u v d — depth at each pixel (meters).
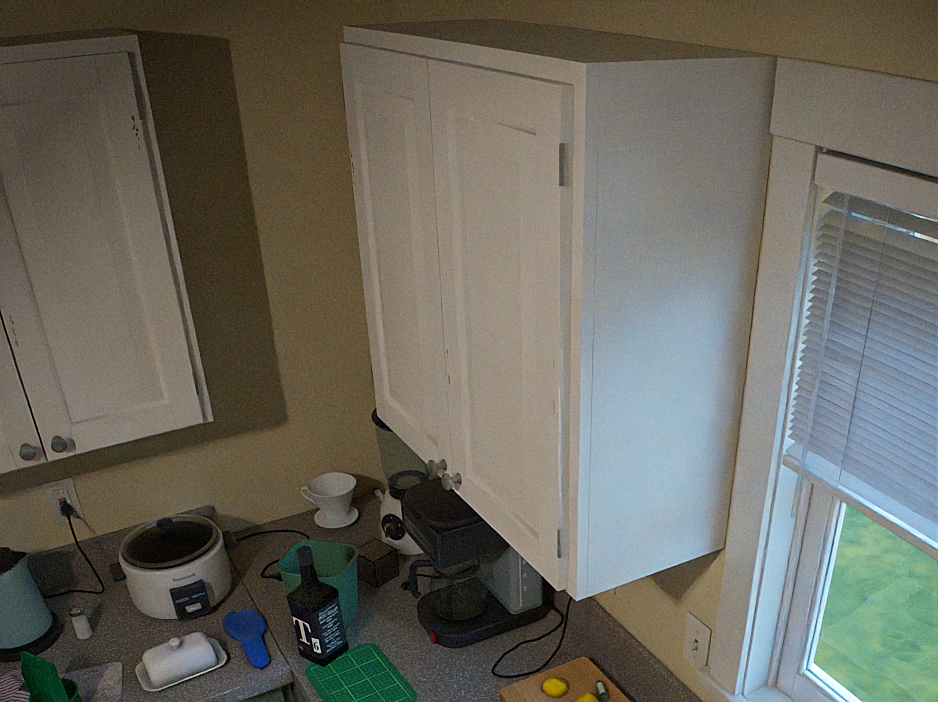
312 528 2.492
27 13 1.654
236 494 2.429
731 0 1.187
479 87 1.197
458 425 1.611
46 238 1.612
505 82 1.139
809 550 1.517
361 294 2.331
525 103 1.116
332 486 2.509
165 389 1.877
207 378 2.228
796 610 1.594
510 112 1.152
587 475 1.344
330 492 2.510
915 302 1.100
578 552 1.415
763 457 1.412
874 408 1.216
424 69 1.313
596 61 1.035
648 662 1.913
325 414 2.450
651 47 1.201
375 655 2.064
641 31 1.358
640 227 1.173
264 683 2.006
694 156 1.159
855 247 1.154
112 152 1.599
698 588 1.708
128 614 2.177
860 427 1.250
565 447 1.328
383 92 1.476
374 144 1.556
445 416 1.649
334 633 2.018
